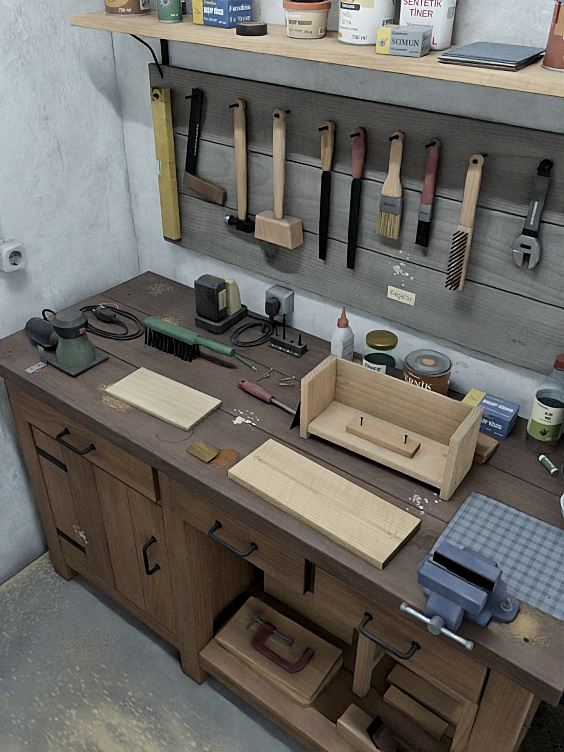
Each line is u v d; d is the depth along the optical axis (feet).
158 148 5.856
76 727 5.910
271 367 5.543
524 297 4.553
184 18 5.040
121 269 6.948
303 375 5.452
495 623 3.570
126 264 6.978
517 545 3.999
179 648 6.179
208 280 5.792
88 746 5.782
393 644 4.029
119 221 6.704
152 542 5.471
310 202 5.288
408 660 4.008
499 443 4.777
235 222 5.740
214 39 4.428
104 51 5.900
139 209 6.699
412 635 3.878
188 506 4.800
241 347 5.792
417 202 4.721
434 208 4.662
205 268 6.486
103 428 4.943
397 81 4.494
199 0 4.695
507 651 3.436
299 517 4.144
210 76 5.340
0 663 6.408
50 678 6.288
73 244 6.360
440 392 4.910
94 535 6.224
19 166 5.643
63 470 6.002
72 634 6.670
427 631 3.785
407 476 4.490
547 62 3.521
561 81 3.293
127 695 6.159
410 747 5.311
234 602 6.408
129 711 6.032
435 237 4.756
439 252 4.789
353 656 5.953
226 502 4.362
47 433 5.718
